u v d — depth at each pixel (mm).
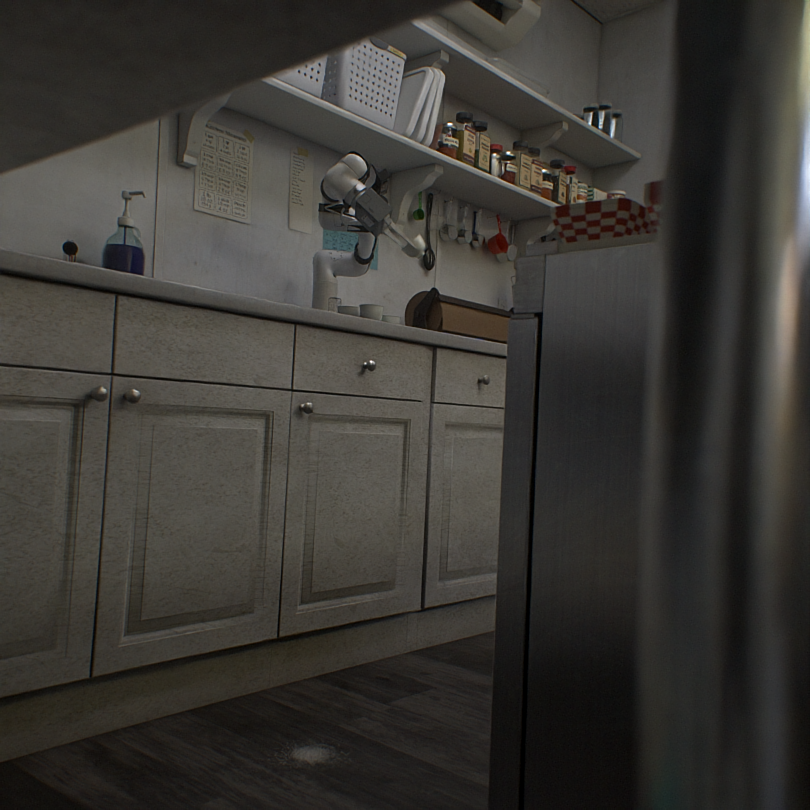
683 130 224
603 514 992
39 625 1560
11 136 565
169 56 425
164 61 431
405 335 2261
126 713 1717
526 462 1063
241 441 1888
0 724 1537
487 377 2531
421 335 2310
